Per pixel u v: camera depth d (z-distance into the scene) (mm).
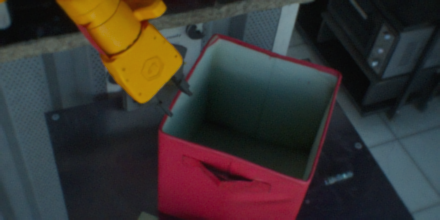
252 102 1210
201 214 1105
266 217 1023
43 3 1161
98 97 1373
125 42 790
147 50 830
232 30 1417
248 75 1157
